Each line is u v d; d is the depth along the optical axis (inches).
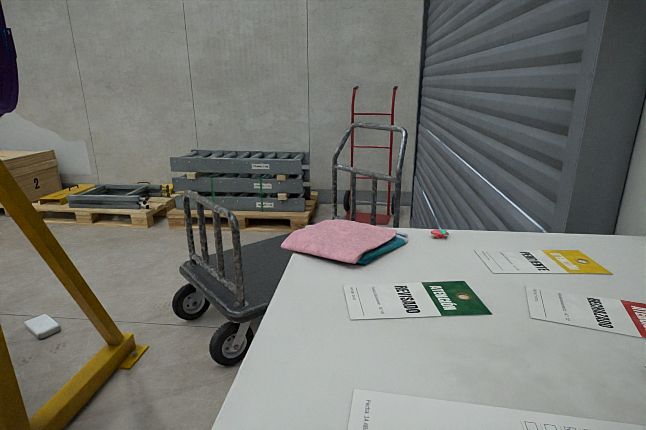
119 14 149.76
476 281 19.56
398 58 143.62
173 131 161.22
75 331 79.95
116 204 138.53
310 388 12.78
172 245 122.12
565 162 29.89
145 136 163.18
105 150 166.99
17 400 49.03
